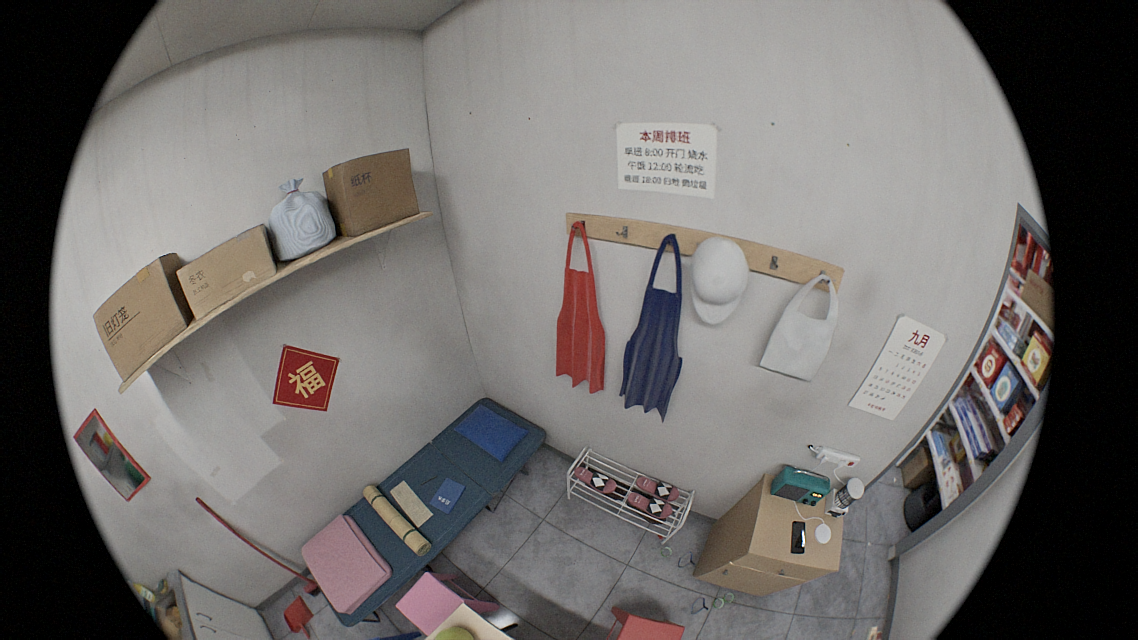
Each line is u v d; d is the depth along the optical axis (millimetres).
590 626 870
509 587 1095
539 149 907
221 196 486
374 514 1182
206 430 509
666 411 1058
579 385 1384
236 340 657
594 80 674
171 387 370
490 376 1910
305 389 965
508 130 933
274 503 777
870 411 528
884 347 456
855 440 595
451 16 749
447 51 865
